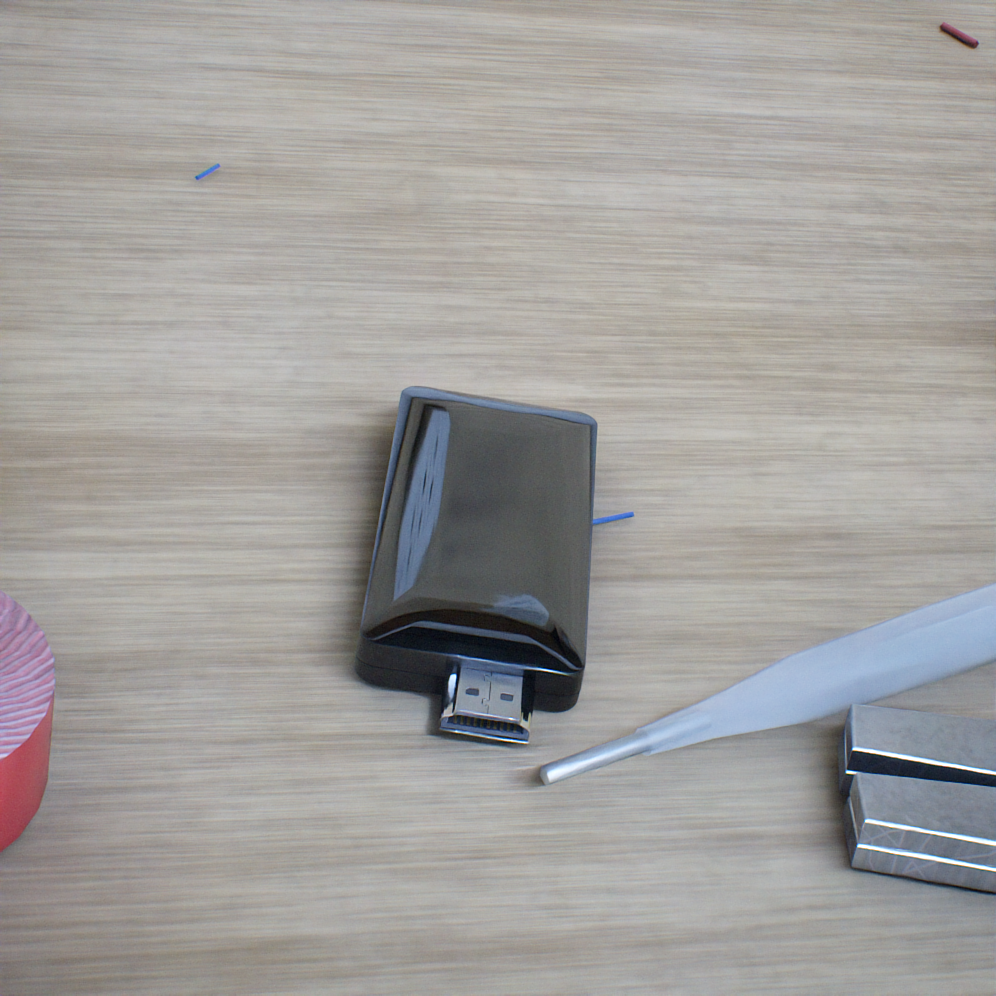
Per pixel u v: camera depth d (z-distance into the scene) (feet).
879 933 1.176
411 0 1.982
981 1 2.184
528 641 1.255
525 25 1.979
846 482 1.499
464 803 1.203
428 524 1.319
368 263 1.622
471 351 1.552
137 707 1.222
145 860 1.135
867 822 1.188
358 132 1.776
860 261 1.739
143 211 1.630
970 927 1.190
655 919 1.159
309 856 1.155
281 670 1.264
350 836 1.171
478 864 1.170
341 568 1.344
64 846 1.134
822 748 1.284
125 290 1.544
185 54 1.834
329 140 1.758
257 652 1.273
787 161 1.853
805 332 1.643
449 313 1.587
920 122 1.950
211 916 1.113
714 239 1.730
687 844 1.206
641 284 1.660
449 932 1.129
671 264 1.690
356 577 1.339
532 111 1.851
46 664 1.144
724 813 1.229
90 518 1.343
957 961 1.169
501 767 1.230
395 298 1.591
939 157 1.903
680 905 1.169
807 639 1.360
